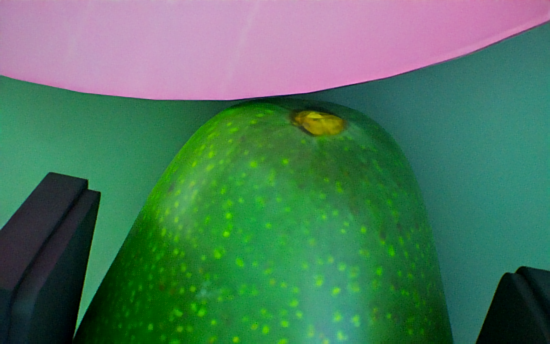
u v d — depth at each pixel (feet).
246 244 0.356
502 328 0.397
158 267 0.368
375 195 0.372
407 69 0.368
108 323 0.376
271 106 0.393
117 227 0.517
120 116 0.484
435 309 0.383
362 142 0.386
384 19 0.369
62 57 0.408
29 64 0.411
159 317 0.360
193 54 0.395
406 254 0.373
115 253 0.526
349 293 0.354
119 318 0.372
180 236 0.367
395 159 0.393
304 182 0.364
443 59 0.362
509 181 0.451
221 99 0.392
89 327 0.390
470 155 0.449
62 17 0.404
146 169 0.495
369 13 0.371
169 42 0.396
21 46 0.410
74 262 0.367
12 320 0.290
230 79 0.393
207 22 0.390
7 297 0.283
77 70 0.407
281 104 0.398
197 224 0.365
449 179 0.458
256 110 0.388
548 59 0.418
